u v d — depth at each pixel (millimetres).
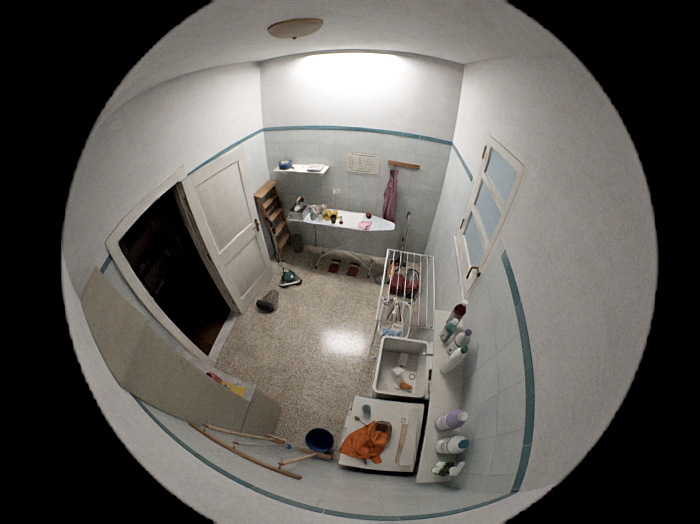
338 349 2718
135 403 324
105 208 720
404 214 3218
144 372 490
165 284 3158
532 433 392
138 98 580
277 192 3346
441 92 1945
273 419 1869
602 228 328
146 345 535
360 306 3182
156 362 578
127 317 516
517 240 878
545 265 638
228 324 2815
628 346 134
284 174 3103
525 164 797
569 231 502
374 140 2555
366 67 1898
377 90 2093
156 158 1151
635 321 131
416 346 1950
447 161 2537
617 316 225
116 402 169
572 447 151
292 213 3011
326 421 2069
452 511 259
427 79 1871
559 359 440
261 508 195
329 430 1994
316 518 229
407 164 2676
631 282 182
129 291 1096
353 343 2786
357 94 2166
